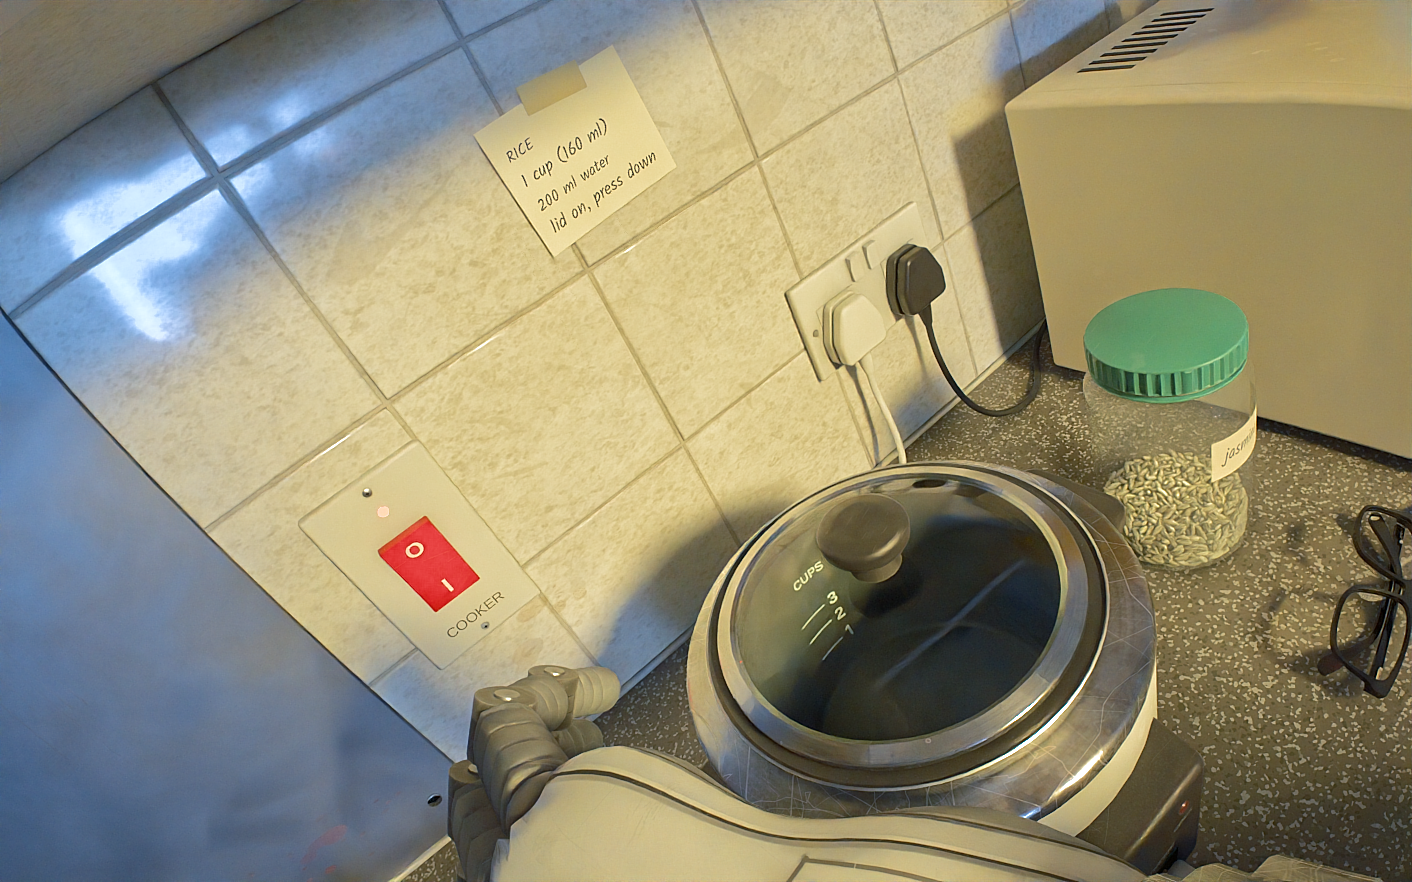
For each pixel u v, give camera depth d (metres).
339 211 0.382
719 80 0.476
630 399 0.511
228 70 0.333
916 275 0.580
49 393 0.328
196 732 0.414
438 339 0.430
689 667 0.371
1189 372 0.373
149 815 0.409
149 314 0.346
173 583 0.386
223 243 0.356
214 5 0.260
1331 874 0.058
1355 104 0.338
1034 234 0.584
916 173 0.592
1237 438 0.396
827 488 0.417
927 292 0.592
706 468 0.566
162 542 0.377
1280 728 0.361
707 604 0.401
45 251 0.312
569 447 0.497
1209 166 0.431
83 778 0.382
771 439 0.592
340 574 0.438
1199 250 0.473
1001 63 0.608
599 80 0.432
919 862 0.077
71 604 0.358
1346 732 0.342
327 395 0.406
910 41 0.549
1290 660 0.386
